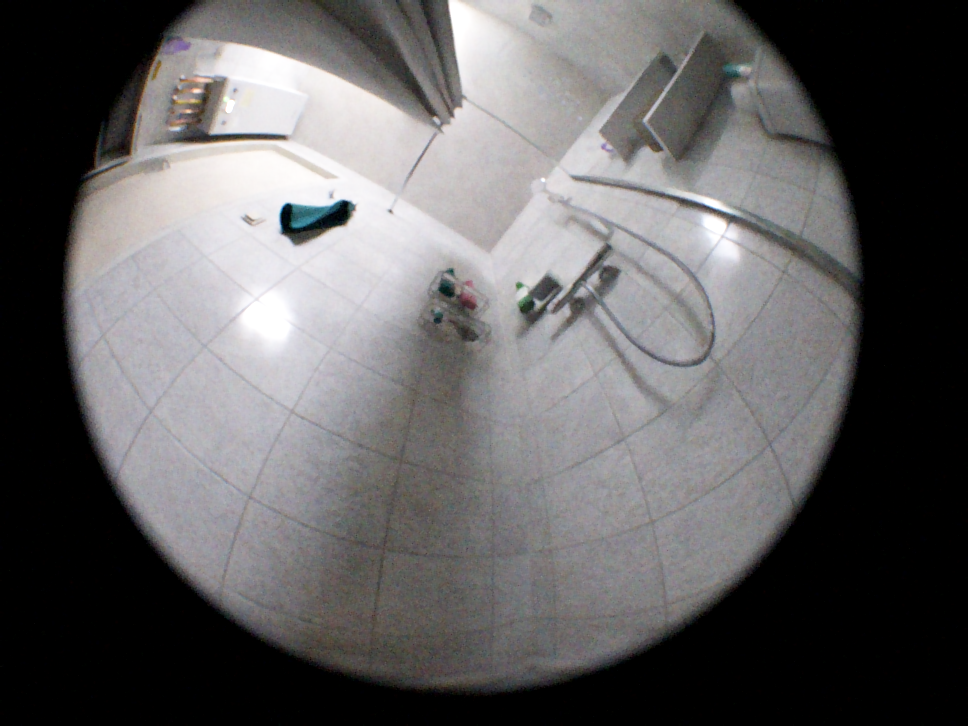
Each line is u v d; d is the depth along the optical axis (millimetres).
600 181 943
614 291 621
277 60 799
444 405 600
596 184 993
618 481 312
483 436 584
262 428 283
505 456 562
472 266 1583
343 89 1340
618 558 180
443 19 294
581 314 710
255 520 150
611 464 352
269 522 165
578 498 357
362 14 174
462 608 168
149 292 209
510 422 682
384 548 240
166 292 255
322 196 1082
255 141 1088
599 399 485
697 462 198
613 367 500
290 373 404
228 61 429
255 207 674
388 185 1809
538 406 659
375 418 458
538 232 1367
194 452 150
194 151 578
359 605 116
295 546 159
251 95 739
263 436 274
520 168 1708
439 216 1942
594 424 455
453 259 1475
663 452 271
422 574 219
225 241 482
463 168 1731
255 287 478
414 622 116
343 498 283
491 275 1676
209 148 685
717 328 286
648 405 361
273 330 443
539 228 1384
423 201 1879
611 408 442
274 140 1306
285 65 911
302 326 509
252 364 353
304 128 1492
